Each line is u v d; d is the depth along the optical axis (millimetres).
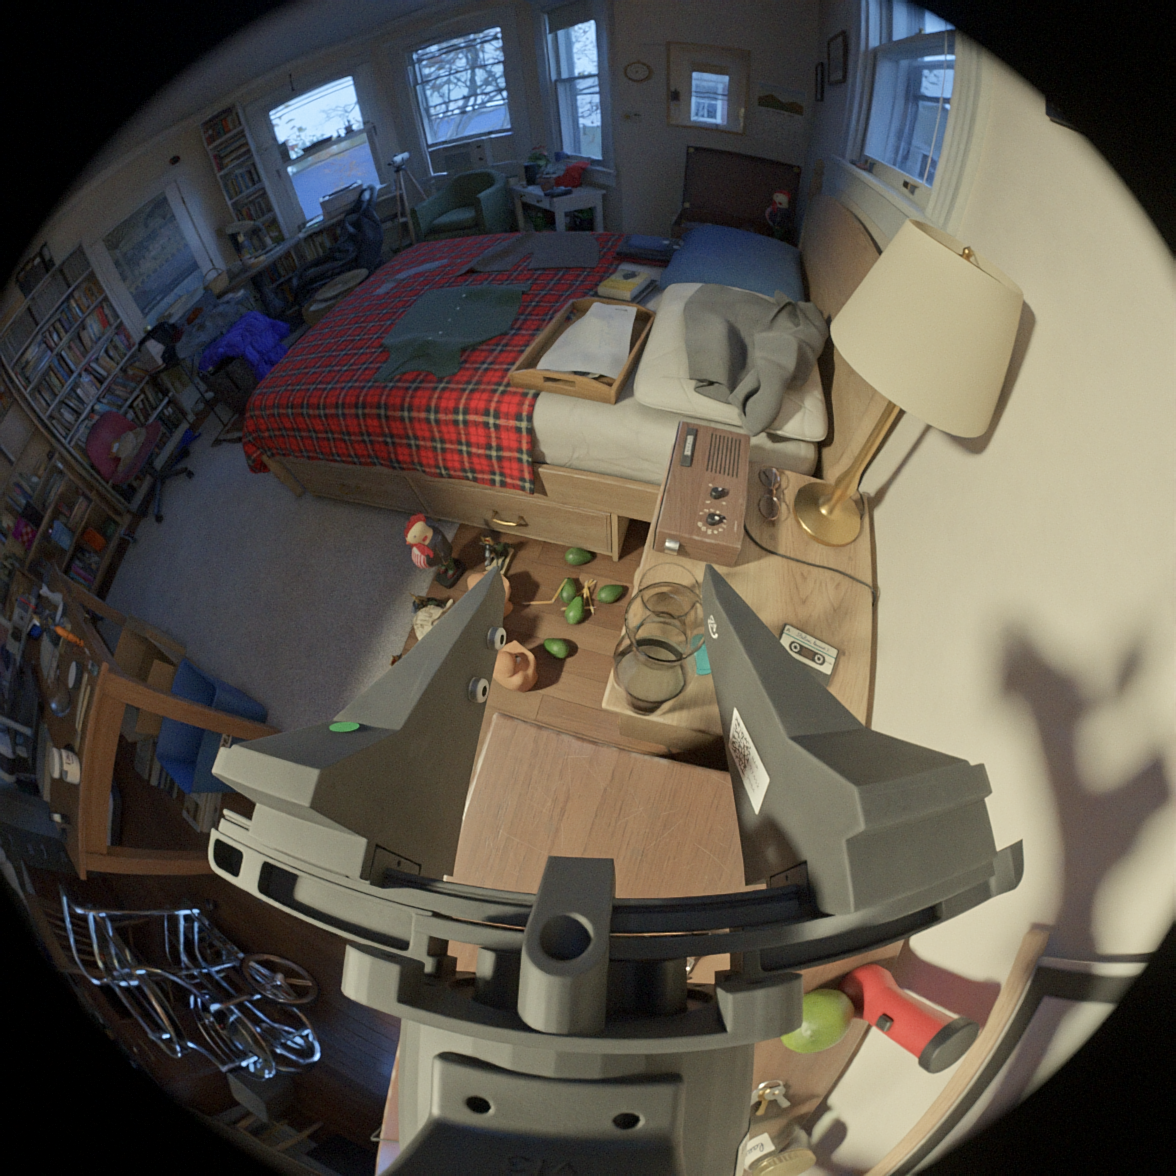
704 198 1575
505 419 969
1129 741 105
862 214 721
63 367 732
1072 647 200
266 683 1274
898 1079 114
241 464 1806
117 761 1083
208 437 1999
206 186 1136
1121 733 117
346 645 1329
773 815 71
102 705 483
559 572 1413
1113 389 129
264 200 1639
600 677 1261
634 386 874
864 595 627
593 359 976
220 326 1582
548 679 1265
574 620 1297
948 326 256
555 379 969
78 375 928
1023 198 140
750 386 748
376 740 64
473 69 1347
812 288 1103
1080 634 192
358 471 1316
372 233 2123
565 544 1415
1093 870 89
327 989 791
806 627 611
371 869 56
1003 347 240
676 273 1113
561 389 939
